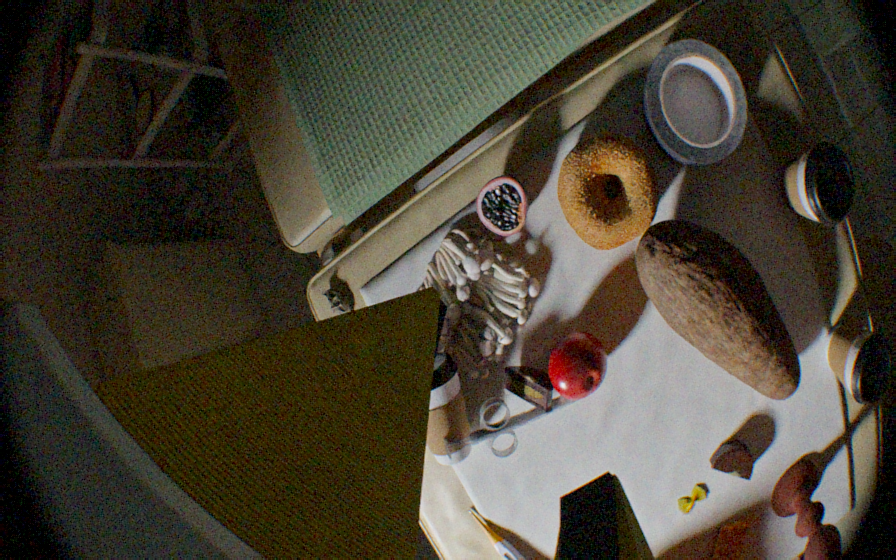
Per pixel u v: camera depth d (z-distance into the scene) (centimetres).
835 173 25.5
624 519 6.4
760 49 35.2
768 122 36.1
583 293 45.1
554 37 41.5
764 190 37.0
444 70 45.6
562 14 40.7
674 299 35.0
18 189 93.3
